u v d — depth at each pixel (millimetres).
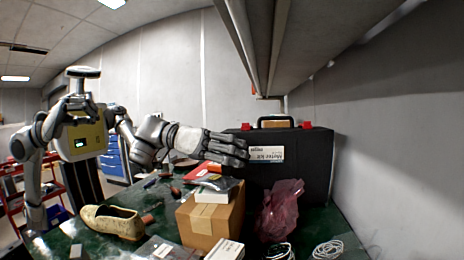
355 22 210
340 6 176
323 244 271
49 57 2154
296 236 338
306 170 457
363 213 305
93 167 766
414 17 105
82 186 671
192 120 2562
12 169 430
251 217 444
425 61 117
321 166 447
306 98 930
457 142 71
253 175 487
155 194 590
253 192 494
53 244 185
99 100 2927
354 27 228
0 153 747
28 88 3040
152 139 384
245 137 477
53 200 1396
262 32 306
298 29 281
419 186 141
